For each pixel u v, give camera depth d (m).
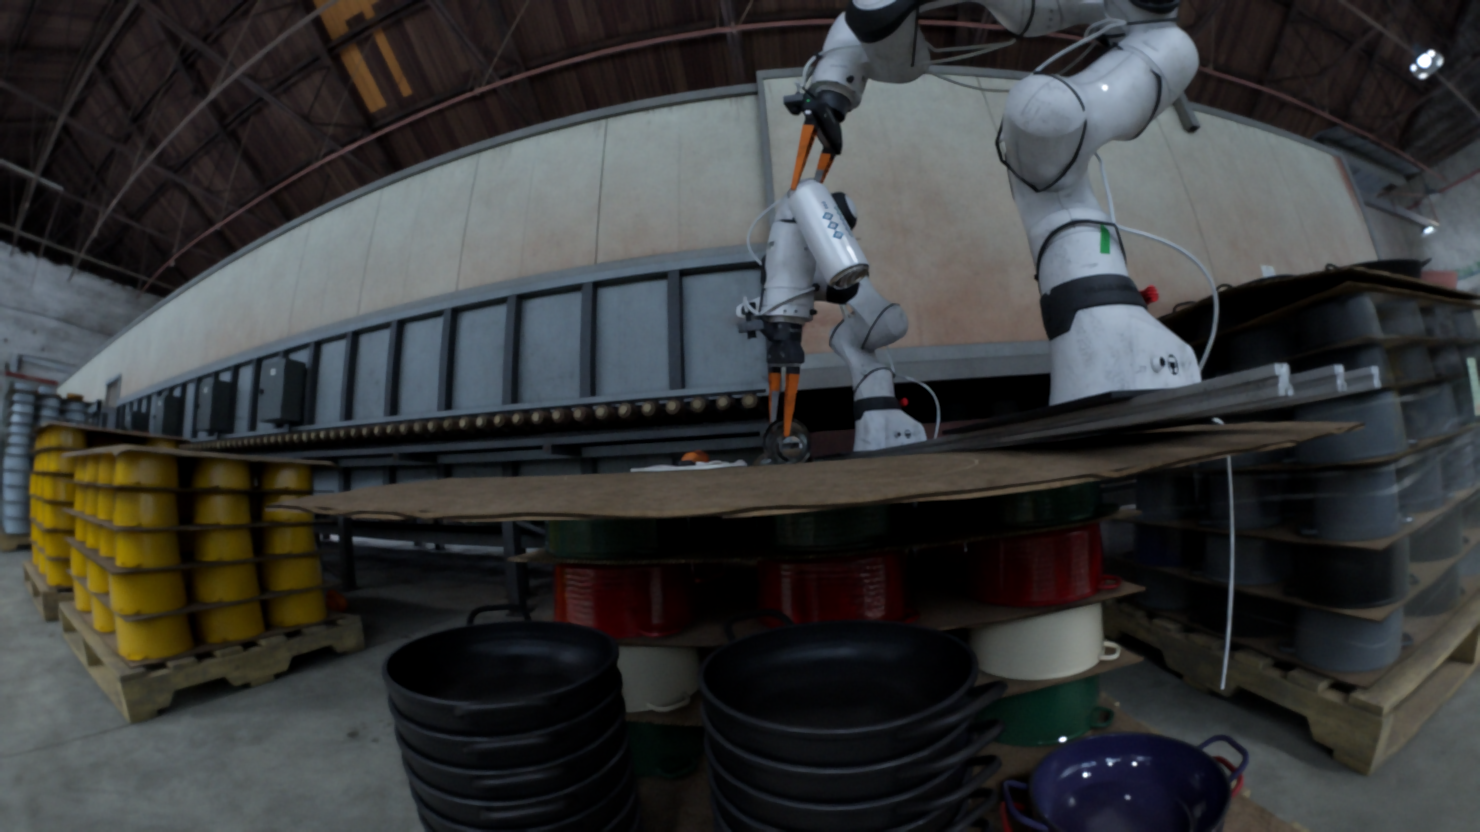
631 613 0.708
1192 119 1.989
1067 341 0.450
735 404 1.890
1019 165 0.484
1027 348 1.997
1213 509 0.883
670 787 0.634
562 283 2.305
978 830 0.457
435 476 2.307
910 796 0.274
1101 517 0.656
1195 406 0.239
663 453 2.183
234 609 0.903
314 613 1.229
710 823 0.542
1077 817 0.392
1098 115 0.400
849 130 2.222
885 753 0.280
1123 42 0.403
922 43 0.579
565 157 2.453
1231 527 0.480
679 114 2.423
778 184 2.210
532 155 2.482
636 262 2.287
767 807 0.291
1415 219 1.785
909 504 1.271
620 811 0.383
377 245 2.532
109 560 0.570
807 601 0.691
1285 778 0.380
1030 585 0.672
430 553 3.889
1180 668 0.860
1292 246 1.908
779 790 0.290
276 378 2.262
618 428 2.180
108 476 0.633
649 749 0.677
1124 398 0.303
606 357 2.298
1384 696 0.295
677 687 0.728
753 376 2.222
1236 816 0.291
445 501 0.334
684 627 0.754
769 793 0.296
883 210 2.147
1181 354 0.408
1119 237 0.423
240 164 5.554
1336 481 0.513
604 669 0.405
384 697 1.042
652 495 0.340
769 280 0.781
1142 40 0.381
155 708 0.494
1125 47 0.396
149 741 0.396
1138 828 0.331
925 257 2.100
